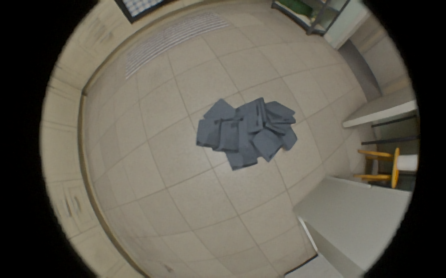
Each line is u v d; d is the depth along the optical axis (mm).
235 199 595
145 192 590
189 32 703
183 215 581
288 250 548
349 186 360
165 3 446
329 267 270
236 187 601
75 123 451
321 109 646
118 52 665
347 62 719
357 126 640
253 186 602
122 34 482
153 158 612
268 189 600
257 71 664
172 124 631
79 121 540
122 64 691
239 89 650
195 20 726
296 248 548
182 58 676
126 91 657
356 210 220
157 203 585
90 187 520
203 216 583
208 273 521
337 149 620
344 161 612
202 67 666
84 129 624
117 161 605
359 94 676
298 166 611
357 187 305
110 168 599
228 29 709
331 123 637
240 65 668
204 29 705
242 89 651
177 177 604
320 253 451
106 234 402
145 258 513
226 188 600
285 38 708
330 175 604
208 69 664
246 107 542
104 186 580
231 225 578
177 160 612
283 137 548
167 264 520
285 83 658
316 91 658
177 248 550
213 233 571
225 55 676
